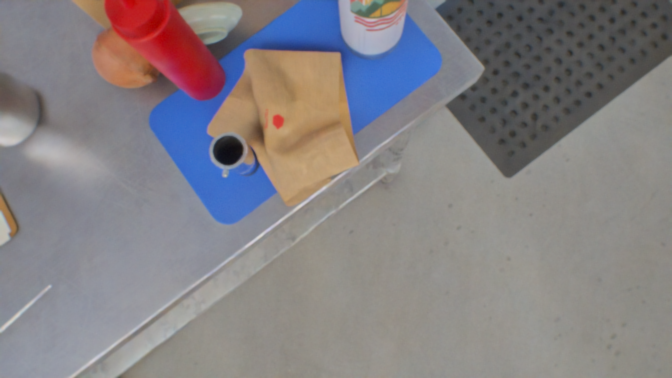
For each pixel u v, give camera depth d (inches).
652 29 56.47
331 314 54.27
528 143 55.36
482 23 57.85
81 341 20.25
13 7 22.79
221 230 20.59
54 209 21.18
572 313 52.72
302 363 53.67
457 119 56.64
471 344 52.88
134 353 45.64
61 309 20.50
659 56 56.09
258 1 22.07
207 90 20.33
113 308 20.38
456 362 52.69
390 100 20.85
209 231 20.62
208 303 45.92
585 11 57.29
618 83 55.79
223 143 18.67
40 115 21.89
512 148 55.38
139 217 20.90
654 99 55.66
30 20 22.64
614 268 53.15
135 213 20.93
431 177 55.89
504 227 54.54
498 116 56.04
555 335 52.49
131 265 20.60
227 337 54.59
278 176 19.45
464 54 21.10
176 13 15.80
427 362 52.88
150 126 21.34
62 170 21.43
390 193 55.90
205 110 21.30
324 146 18.88
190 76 18.52
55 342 20.31
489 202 55.06
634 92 55.92
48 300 20.60
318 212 46.58
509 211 54.77
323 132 19.28
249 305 54.97
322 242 55.53
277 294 54.96
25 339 20.41
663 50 56.08
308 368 53.55
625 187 54.38
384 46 19.88
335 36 21.44
